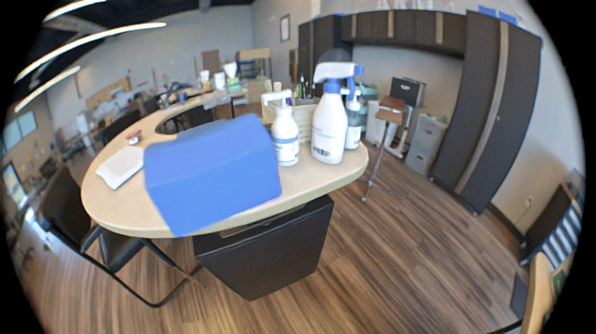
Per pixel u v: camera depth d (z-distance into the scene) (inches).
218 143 8.41
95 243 28.36
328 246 37.82
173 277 28.69
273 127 12.43
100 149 108.41
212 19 169.83
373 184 54.16
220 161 7.99
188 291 26.76
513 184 25.09
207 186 8.04
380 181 57.13
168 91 41.56
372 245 36.93
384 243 36.94
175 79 201.48
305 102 19.14
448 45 29.50
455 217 39.56
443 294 21.86
